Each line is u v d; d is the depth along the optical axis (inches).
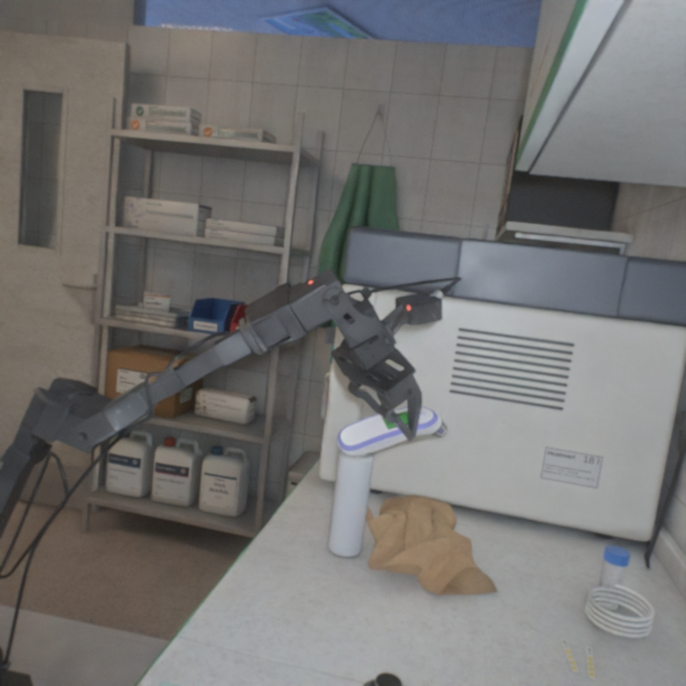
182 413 103.84
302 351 107.51
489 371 39.93
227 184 106.79
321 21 157.17
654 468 38.58
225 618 27.24
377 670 25.04
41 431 25.19
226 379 111.00
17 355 110.27
